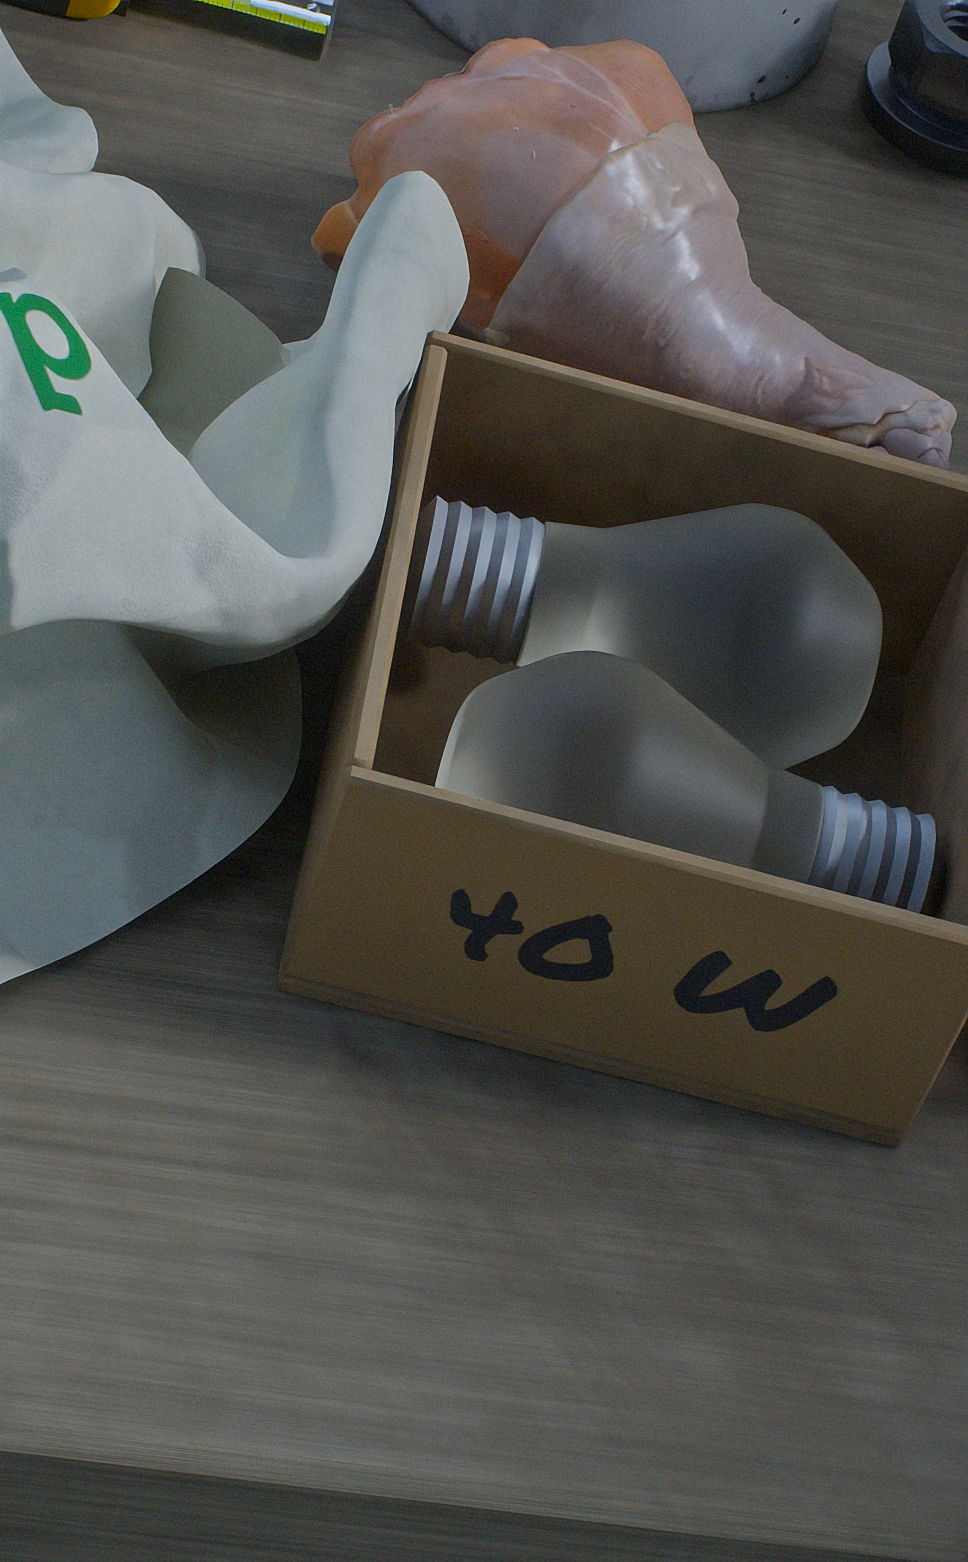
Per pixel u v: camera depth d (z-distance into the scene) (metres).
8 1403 0.559
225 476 0.646
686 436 0.677
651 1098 0.630
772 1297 0.608
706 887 0.599
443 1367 0.583
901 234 0.814
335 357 0.643
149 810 0.628
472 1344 0.587
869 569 0.694
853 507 0.684
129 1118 0.600
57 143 0.720
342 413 0.636
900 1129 0.632
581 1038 0.625
